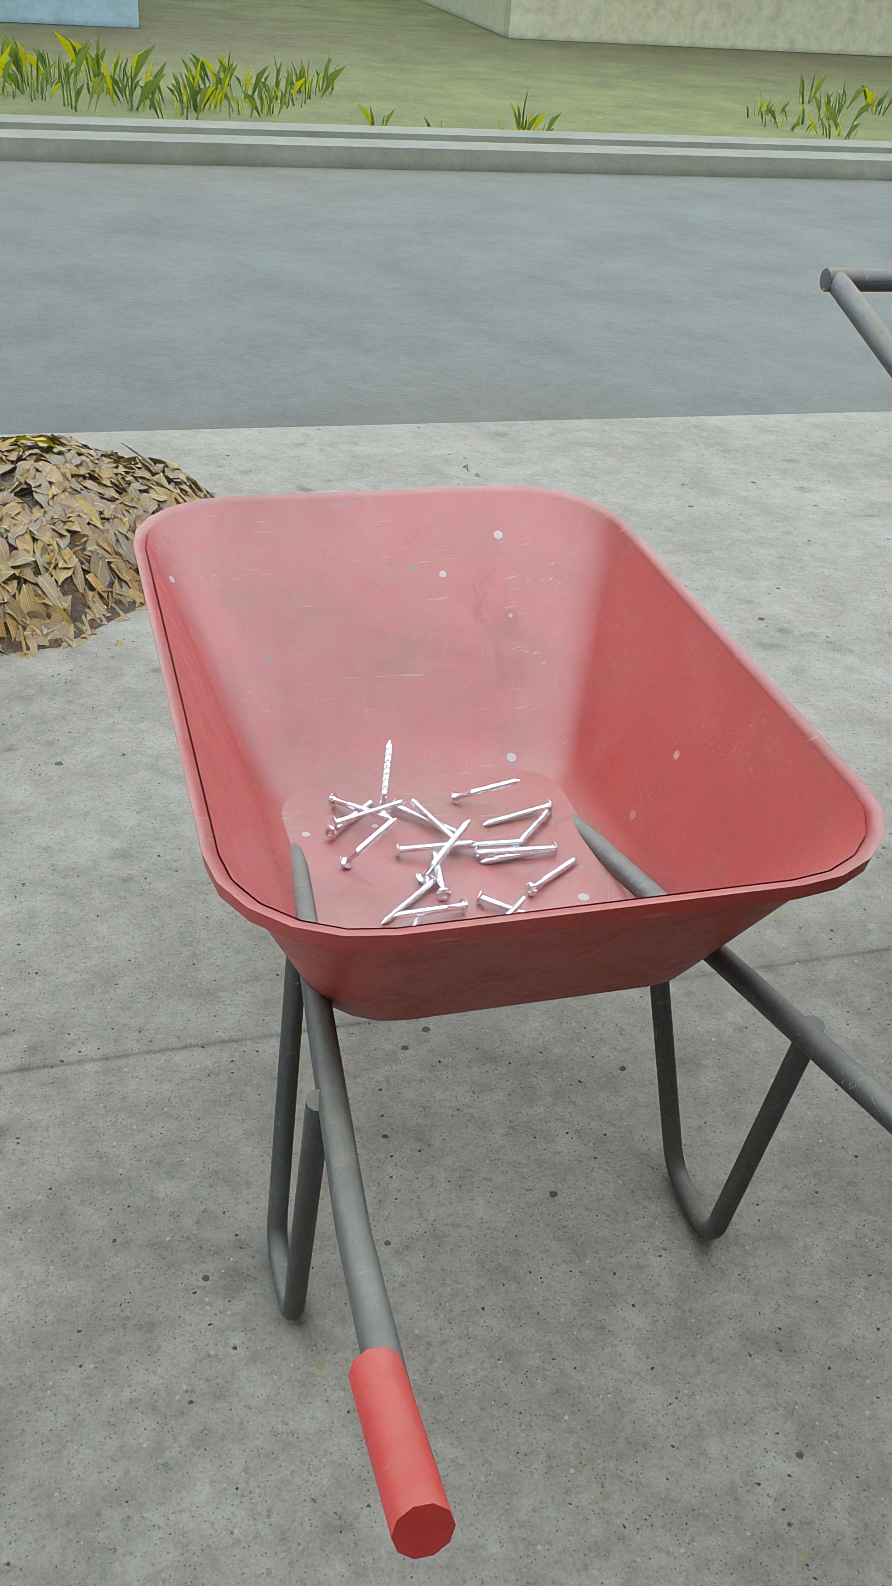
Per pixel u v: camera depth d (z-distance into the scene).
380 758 1.710
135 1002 1.833
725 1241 1.579
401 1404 0.801
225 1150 1.638
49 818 2.155
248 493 3.268
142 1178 1.596
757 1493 1.336
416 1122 1.694
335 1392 1.393
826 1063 1.237
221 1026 1.807
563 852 1.600
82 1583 1.225
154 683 2.516
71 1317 1.442
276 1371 1.407
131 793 2.226
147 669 2.556
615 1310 1.494
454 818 1.641
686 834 1.503
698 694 1.545
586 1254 1.551
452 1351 1.440
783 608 2.955
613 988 1.360
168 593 1.635
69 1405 1.362
